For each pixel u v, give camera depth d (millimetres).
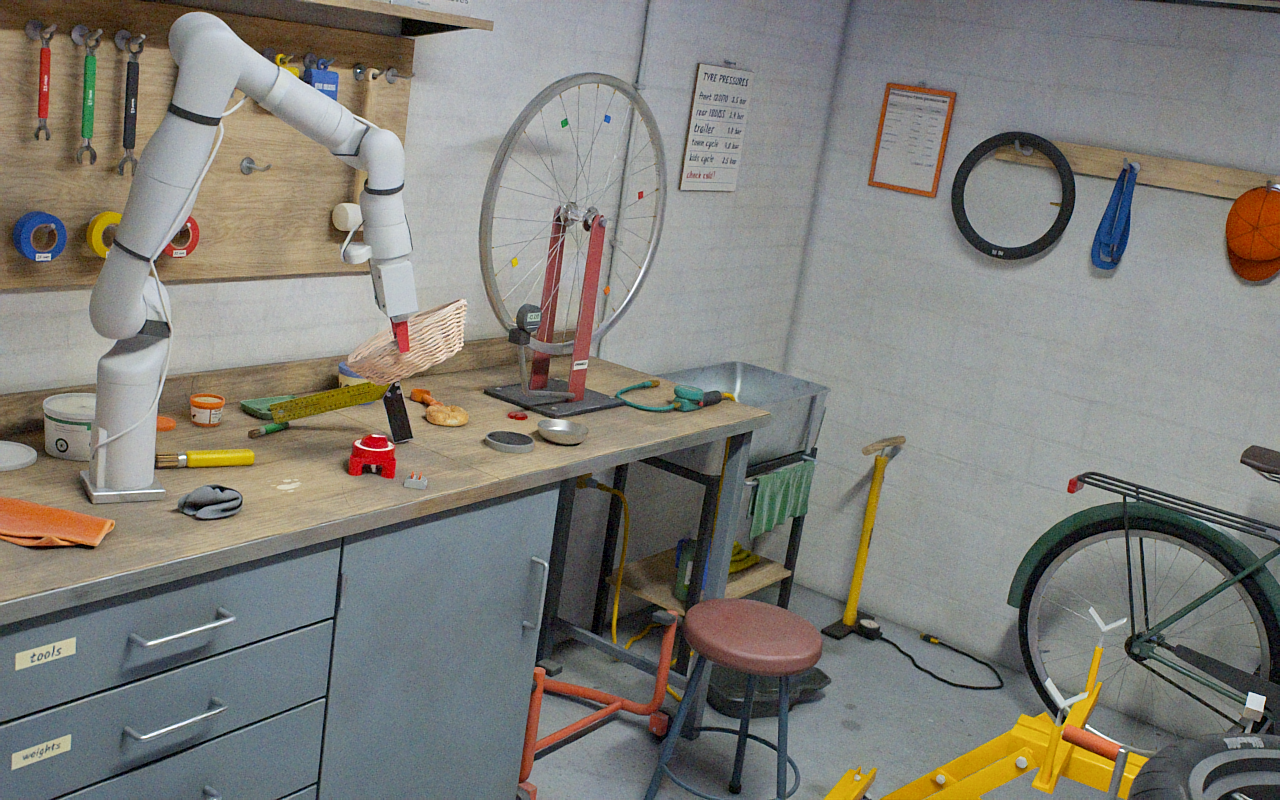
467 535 2427
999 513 4143
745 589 3914
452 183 3020
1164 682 3891
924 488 4287
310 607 2148
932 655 4182
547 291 3003
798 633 2884
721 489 3362
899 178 4215
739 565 4056
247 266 2593
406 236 2147
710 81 3726
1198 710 3841
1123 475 3899
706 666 3372
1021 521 4102
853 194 4328
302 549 2100
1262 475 3305
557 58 3198
